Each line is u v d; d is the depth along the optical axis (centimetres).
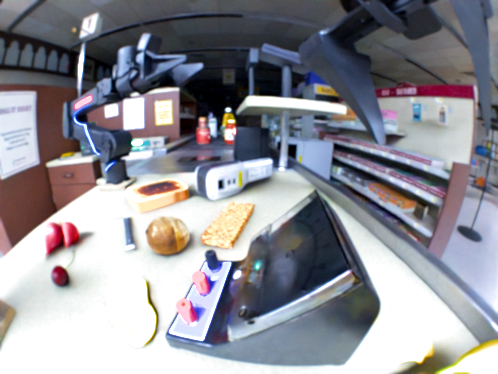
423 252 16.9
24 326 5.6
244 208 31.9
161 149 94.4
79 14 167.8
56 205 106.3
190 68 35.2
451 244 140.4
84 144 103.8
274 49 48.4
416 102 118.7
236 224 26.8
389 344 9.9
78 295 12.7
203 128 132.1
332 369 9.2
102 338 9.5
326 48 10.7
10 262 11.2
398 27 7.1
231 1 277.5
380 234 24.7
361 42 401.7
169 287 16.9
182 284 17.5
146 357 9.4
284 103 48.0
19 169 65.7
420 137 121.6
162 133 152.0
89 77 415.3
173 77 36.4
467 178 78.5
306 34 424.7
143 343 10.1
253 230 28.3
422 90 107.7
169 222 20.8
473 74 256.3
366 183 171.0
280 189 45.7
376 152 153.9
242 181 42.6
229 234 24.3
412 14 8.3
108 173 41.7
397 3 5.6
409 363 7.5
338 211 34.5
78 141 137.7
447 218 85.1
